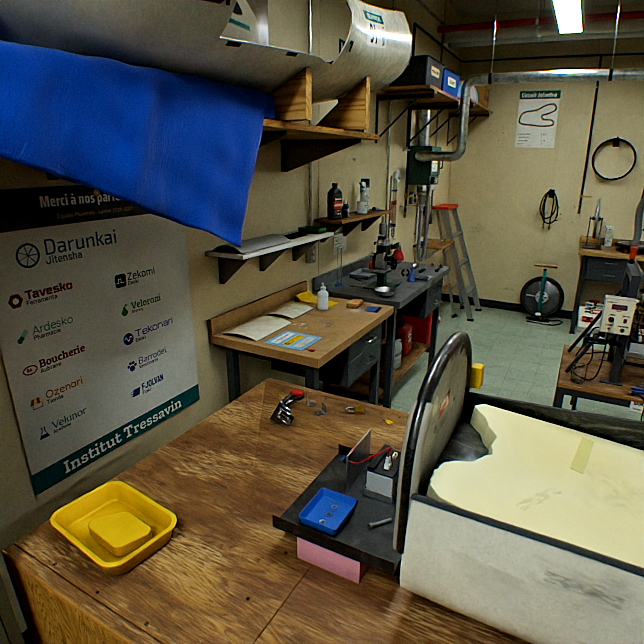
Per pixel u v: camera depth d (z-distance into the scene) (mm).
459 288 5771
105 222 1674
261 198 2478
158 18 1024
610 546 754
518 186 5361
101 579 1026
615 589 670
